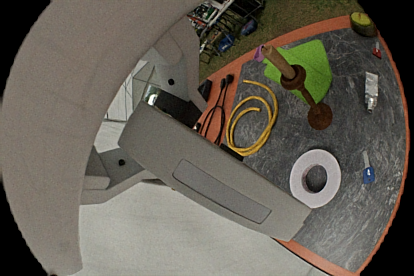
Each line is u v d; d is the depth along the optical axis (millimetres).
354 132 108
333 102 151
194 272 121
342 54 112
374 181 54
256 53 378
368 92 62
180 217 272
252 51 427
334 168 122
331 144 150
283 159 243
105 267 70
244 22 1988
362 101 90
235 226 281
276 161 258
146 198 304
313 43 179
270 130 289
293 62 235
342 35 92
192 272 120
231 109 476
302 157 181
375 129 65
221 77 632
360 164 89
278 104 285
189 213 301
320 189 150
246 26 1659
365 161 80
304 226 148
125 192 288
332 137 150
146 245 151
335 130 146
